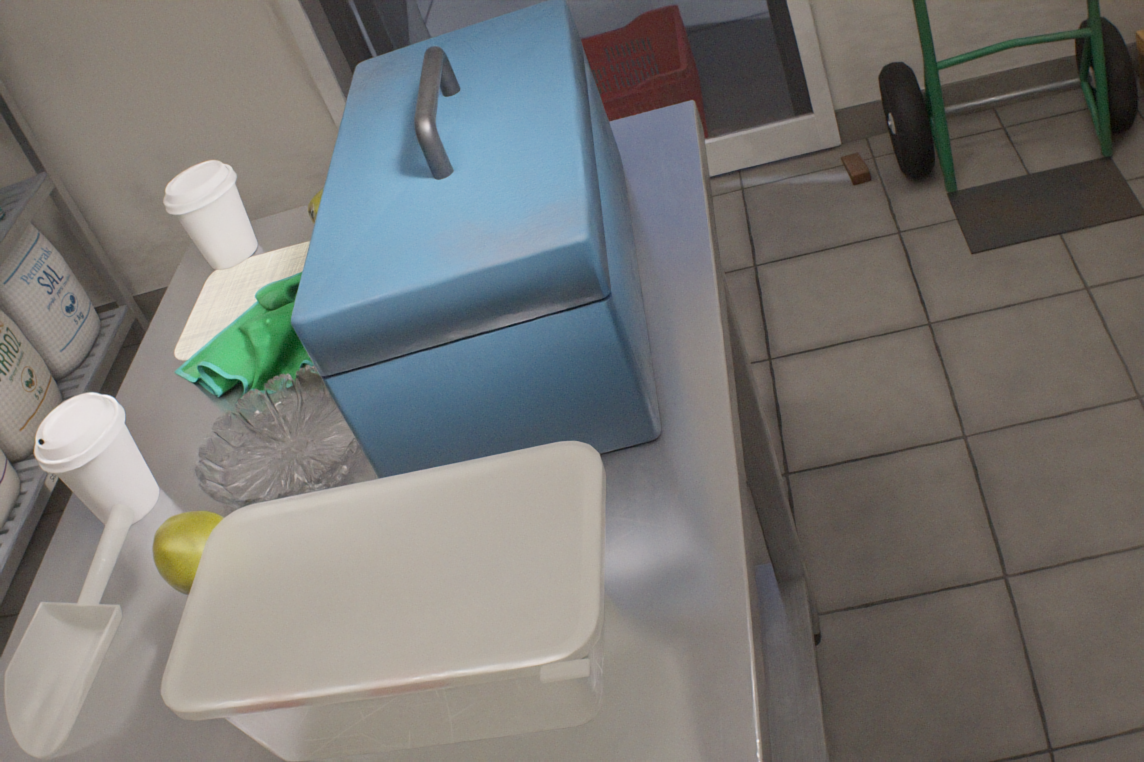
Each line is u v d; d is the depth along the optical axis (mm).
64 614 903
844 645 1686
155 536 888
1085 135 2404
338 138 1009
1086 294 2048
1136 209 2162
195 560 862
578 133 873
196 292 1285
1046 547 1683
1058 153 2388
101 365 2755
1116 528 1659
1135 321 1955
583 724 701
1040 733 1464
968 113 2609
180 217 1260
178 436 1082
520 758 697
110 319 2885
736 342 1363
